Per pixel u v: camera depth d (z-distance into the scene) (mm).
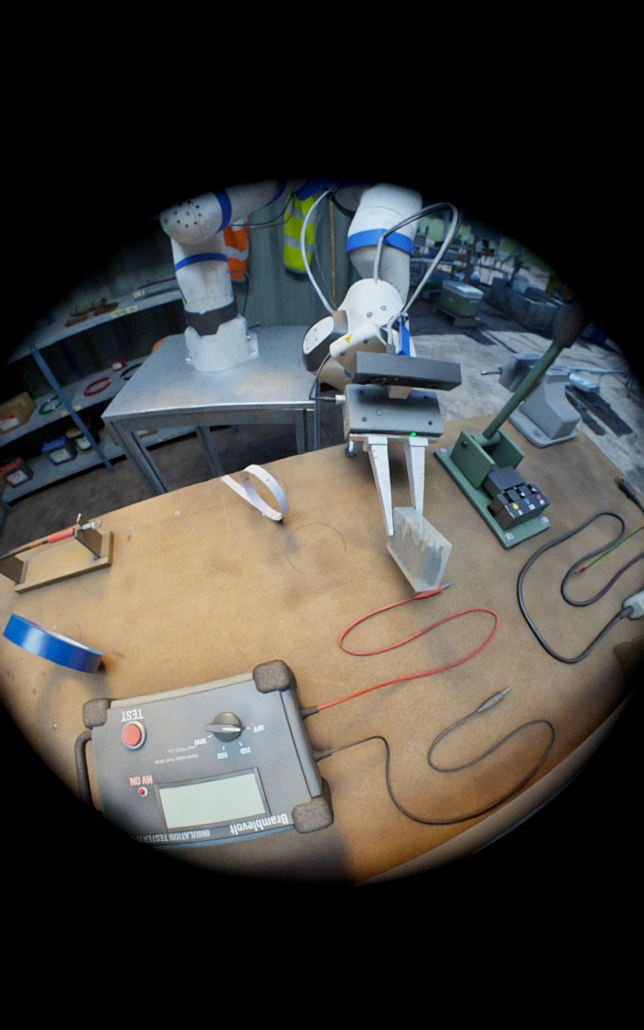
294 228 1174
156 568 381
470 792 235
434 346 2681
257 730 213
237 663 318
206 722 216
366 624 342
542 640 315
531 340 3091
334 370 418
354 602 357
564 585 353
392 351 290
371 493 448
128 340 1462
